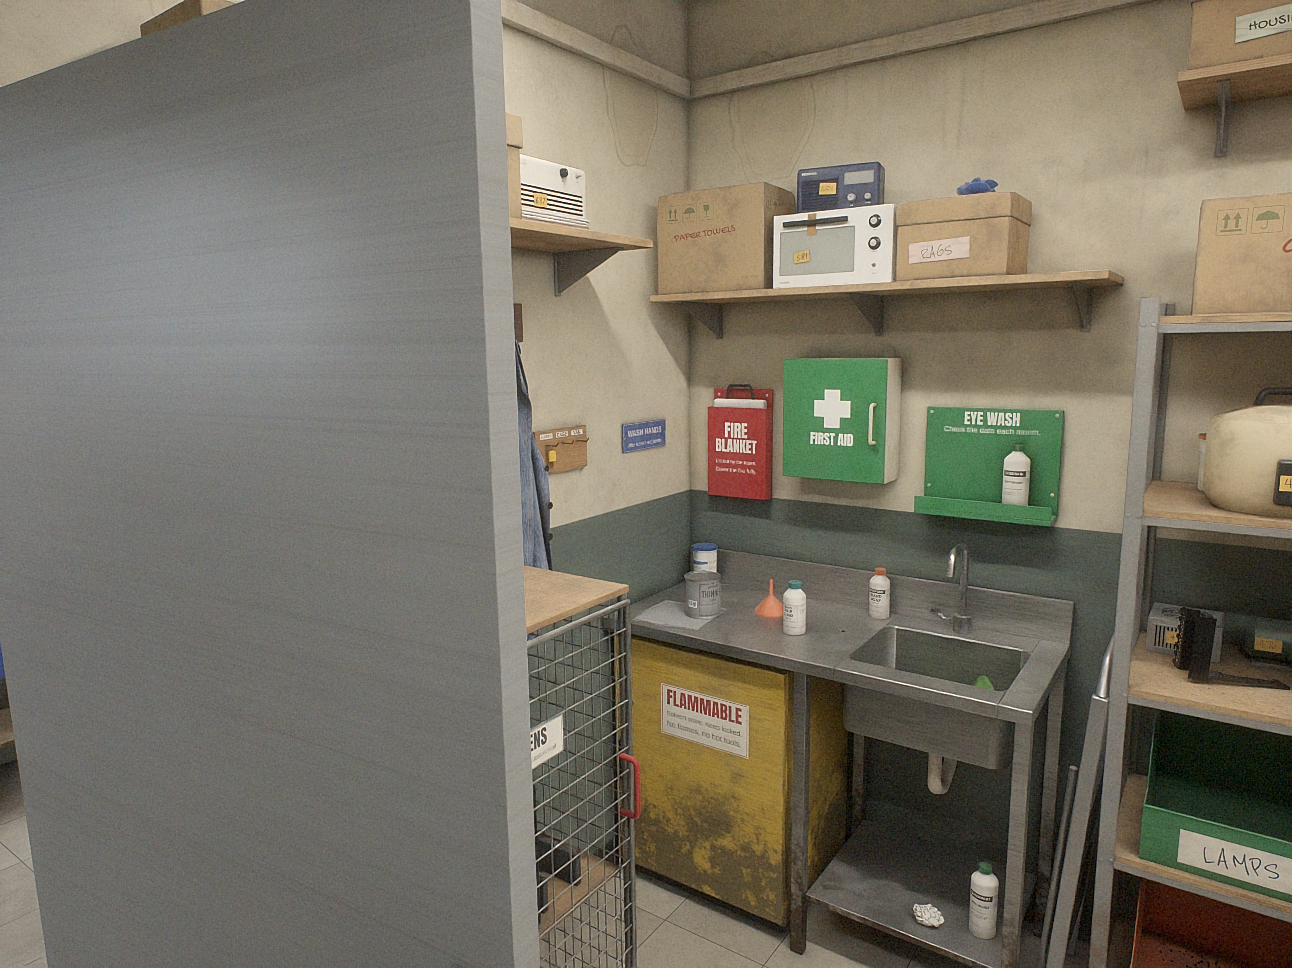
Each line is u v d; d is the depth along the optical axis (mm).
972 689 1995
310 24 769
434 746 828
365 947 935
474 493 751
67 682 1206
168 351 959
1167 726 2155
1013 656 2263
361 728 882
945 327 2368
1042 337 2227
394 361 778
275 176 824
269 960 1040
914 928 2189
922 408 2438
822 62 2436
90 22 1340
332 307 810
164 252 935
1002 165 2225
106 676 1145
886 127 2386
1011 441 2292
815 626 2453
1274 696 1768
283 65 795
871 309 2412
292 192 815
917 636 2411
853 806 2688
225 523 952
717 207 2433
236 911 1062
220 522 956
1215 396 2024
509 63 2086
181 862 1115
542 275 2245
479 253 708
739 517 2849
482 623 770
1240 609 2055
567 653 2461
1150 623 2024
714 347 2813
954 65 2259
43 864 1340
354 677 875
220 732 1020
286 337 851
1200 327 1655
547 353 2286
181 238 915
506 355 744
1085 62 2084
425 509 786
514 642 781
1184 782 2150
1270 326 1591
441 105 706
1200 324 1654
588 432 2458
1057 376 2219
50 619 1204
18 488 1195
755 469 2724
